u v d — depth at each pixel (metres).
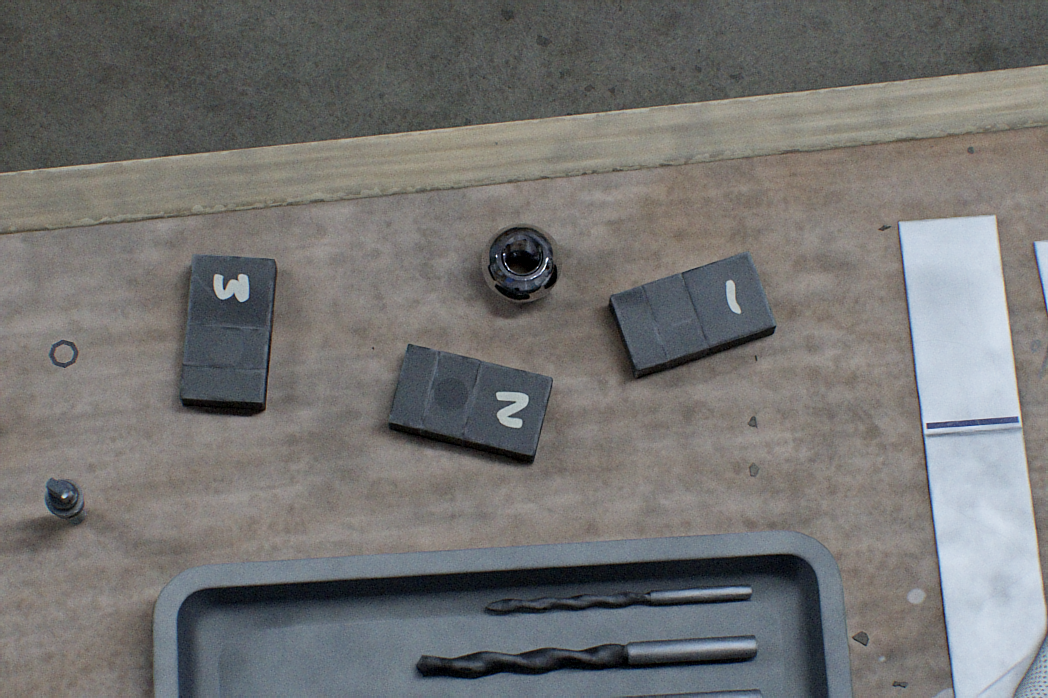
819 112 0.893
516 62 1.852
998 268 0.880
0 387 0.866
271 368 0.869
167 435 0.863
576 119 0.891
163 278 0.875
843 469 0.865
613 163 0.888
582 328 0.874
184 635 0.834
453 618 0.848
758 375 0.872
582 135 0.890
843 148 0.891
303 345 0.871
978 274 0.880
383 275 0.877
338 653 0.844
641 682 0.844
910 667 0.850
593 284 0.878
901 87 0.896
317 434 0.864
